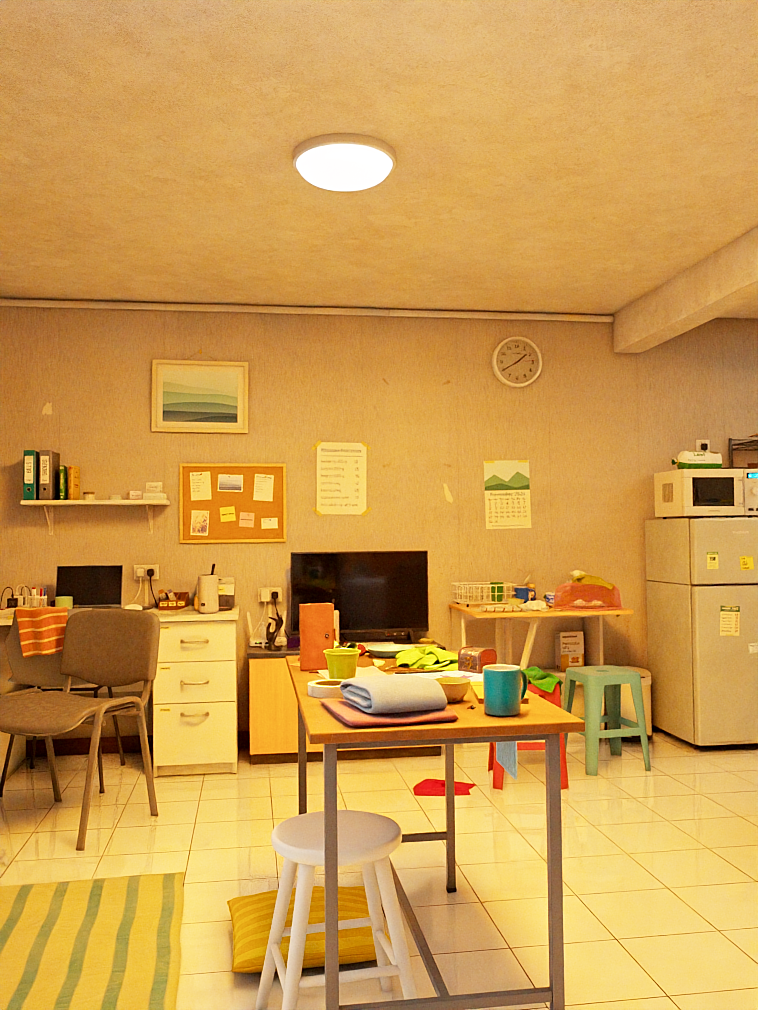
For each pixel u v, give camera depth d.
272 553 4.694
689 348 5.089
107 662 3.648
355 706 1.859
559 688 3.944
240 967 2.165
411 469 4.822
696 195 3.260
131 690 4.454
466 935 2.427
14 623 3.840
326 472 4.746
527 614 4.218
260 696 4.234
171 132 2.708
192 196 3.219
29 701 3.414
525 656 4.382
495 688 1.799
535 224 3.549
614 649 4.953
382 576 4.594
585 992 2.118
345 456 4.764
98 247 3.772
